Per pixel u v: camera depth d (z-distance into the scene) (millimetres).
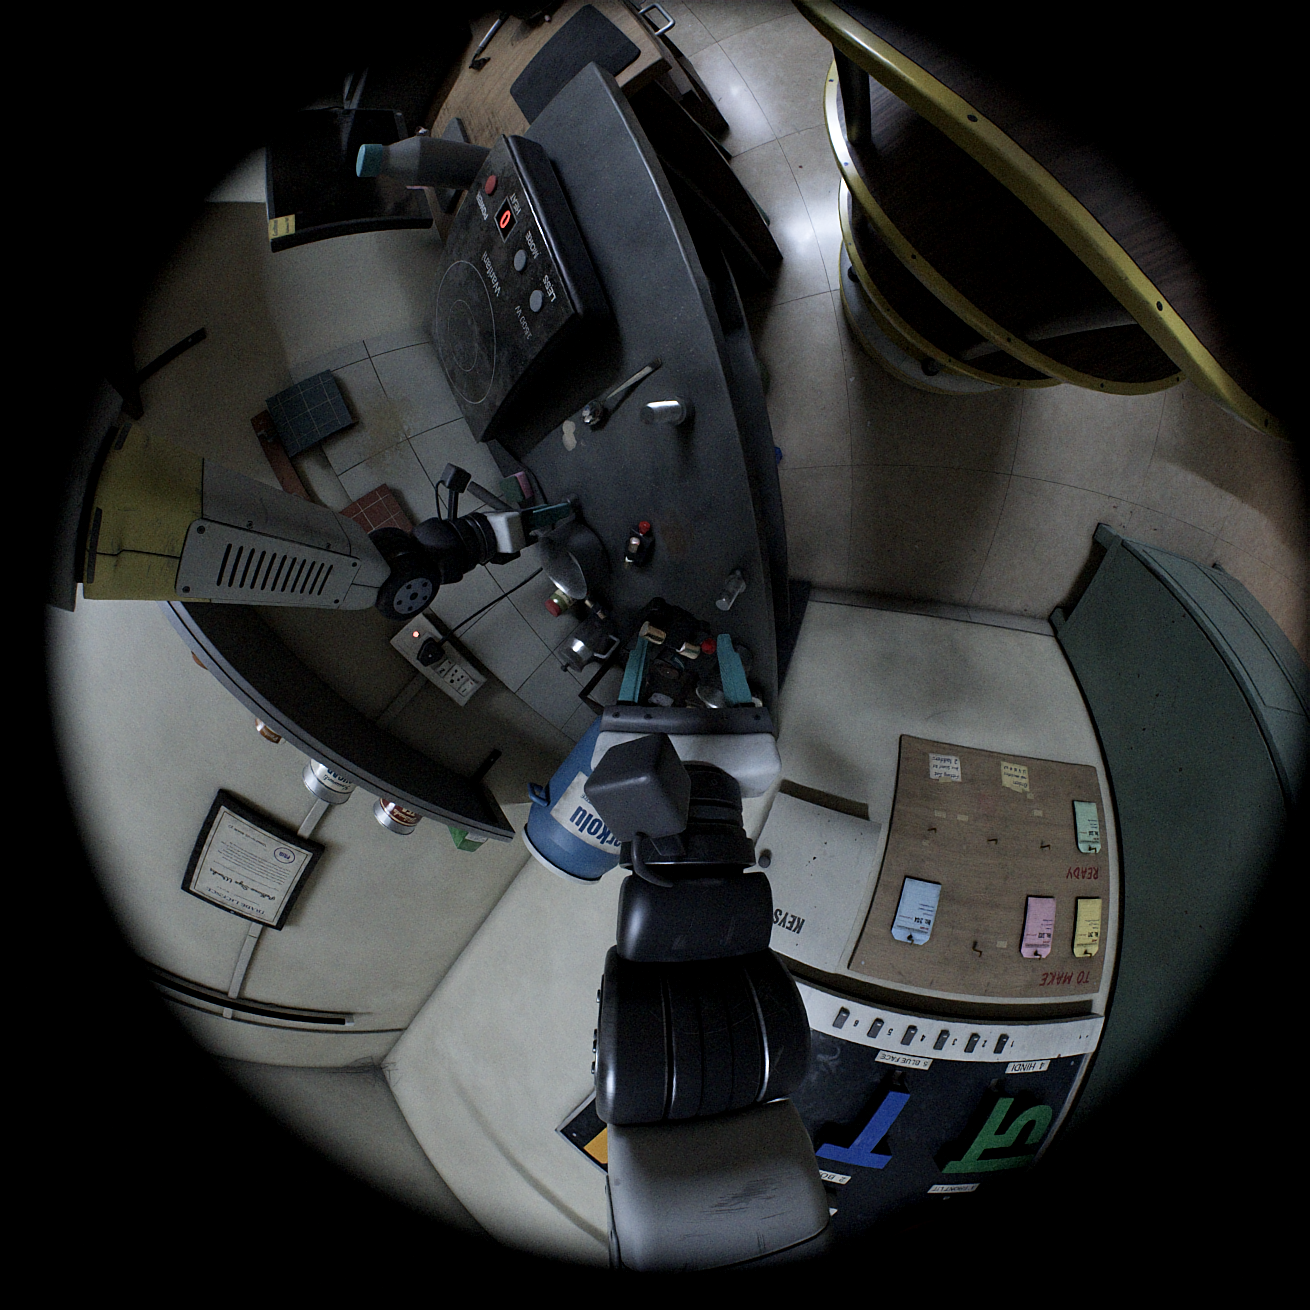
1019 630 573
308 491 147
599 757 125
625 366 200
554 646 640
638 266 113
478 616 462
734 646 446
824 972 238
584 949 369
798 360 561
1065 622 404
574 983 292
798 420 712
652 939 54
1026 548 472
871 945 241
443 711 417
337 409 133
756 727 147
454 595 412
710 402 200
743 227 207
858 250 130
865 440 640
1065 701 329
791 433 759
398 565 144
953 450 484
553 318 133
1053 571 423
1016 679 483
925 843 348
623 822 57
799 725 731
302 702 139
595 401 239
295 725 111
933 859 313
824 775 592
